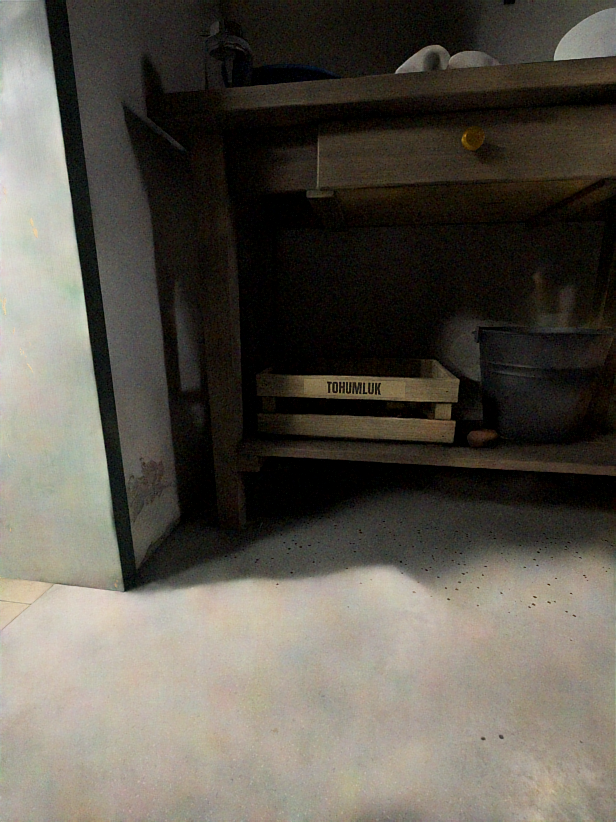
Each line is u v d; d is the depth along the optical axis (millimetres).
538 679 521
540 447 798
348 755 433
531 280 1063
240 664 543
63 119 507
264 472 1171
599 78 536
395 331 1150
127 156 659
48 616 627
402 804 390
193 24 868
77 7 537
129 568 690
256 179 694
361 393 789
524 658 552
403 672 531
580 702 490
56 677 523
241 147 685
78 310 564
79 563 679
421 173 637
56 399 606
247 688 509
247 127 673
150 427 761
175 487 871
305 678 523
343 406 1003
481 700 493
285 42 1015
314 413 874
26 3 476
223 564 754
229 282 736
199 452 988
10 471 653
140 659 551
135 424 712
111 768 420
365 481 1111
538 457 745
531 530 867
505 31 941
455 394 762
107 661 548
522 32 936
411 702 491
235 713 478
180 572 731
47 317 574
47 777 412
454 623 613
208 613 634
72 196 527
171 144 797
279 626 608
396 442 827
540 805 388
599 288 961
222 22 639
